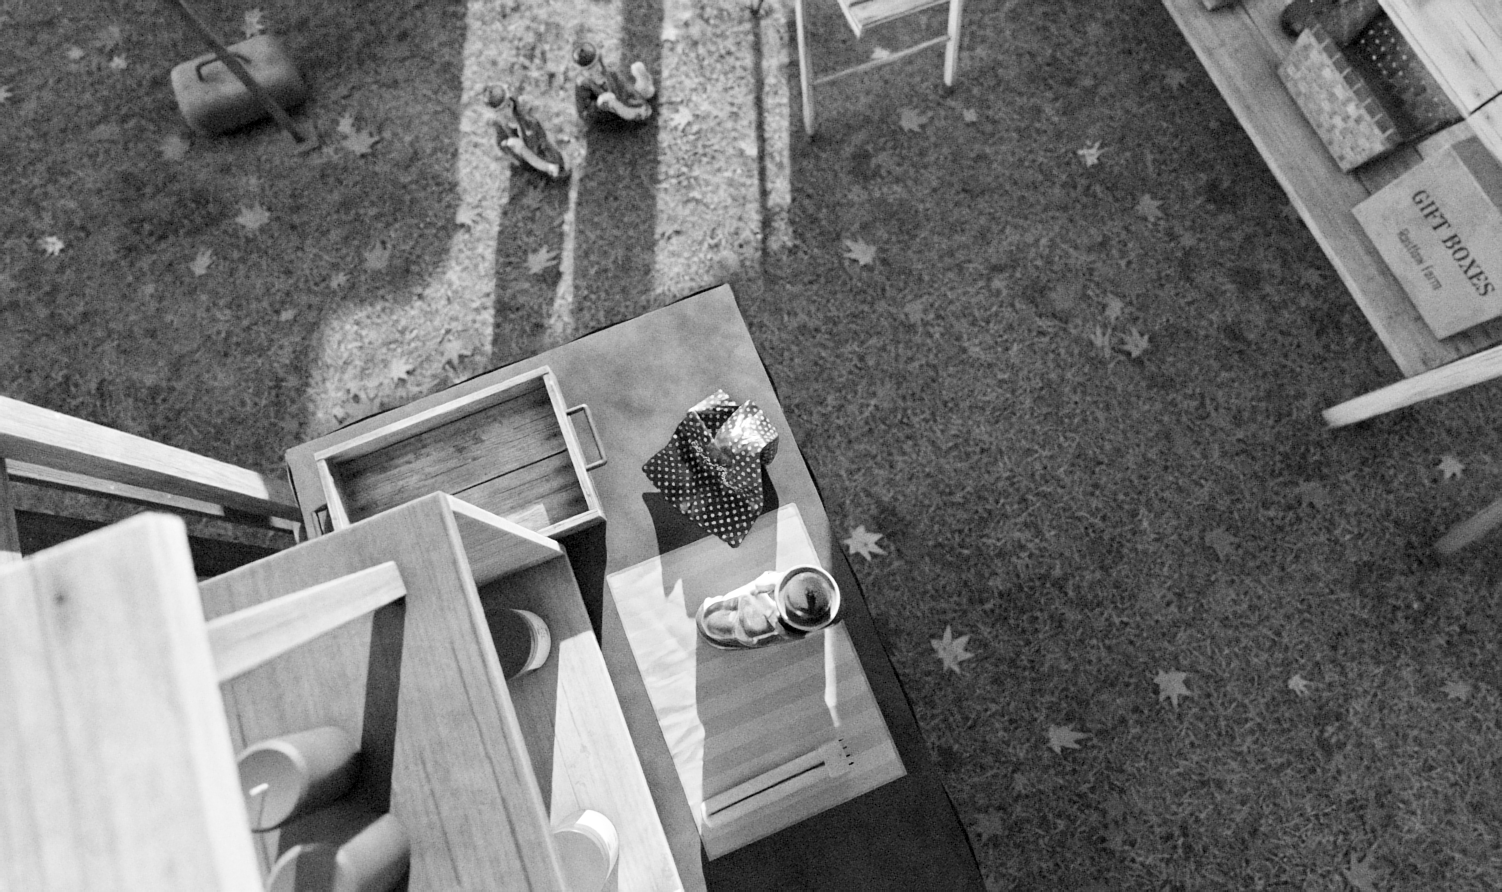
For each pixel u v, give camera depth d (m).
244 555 1.268
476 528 0.711
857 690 0.991
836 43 2.053
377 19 2.075
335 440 1.079
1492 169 1.453
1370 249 1.677
